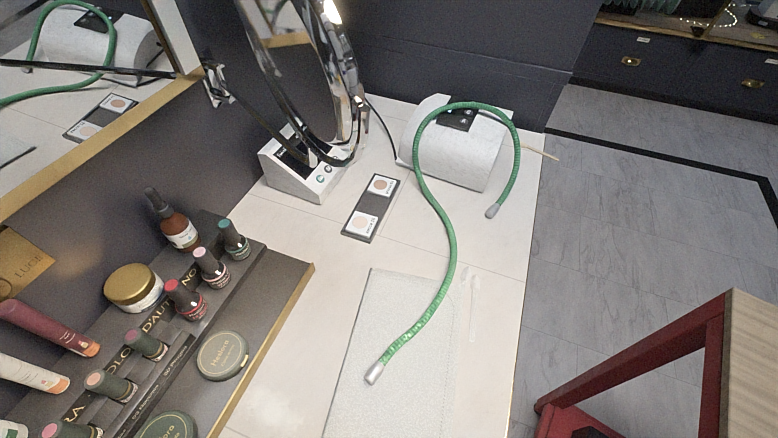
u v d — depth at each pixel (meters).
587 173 1.837
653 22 2.000
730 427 0.394
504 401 0.435
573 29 0.629
